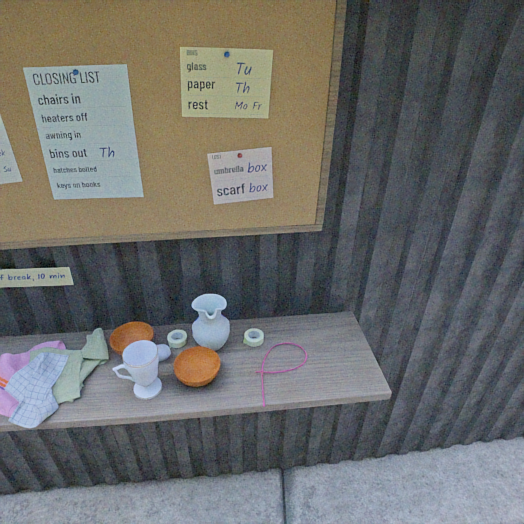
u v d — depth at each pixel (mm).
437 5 815
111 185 943
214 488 1732
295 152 947
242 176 965
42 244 1007
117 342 1131
